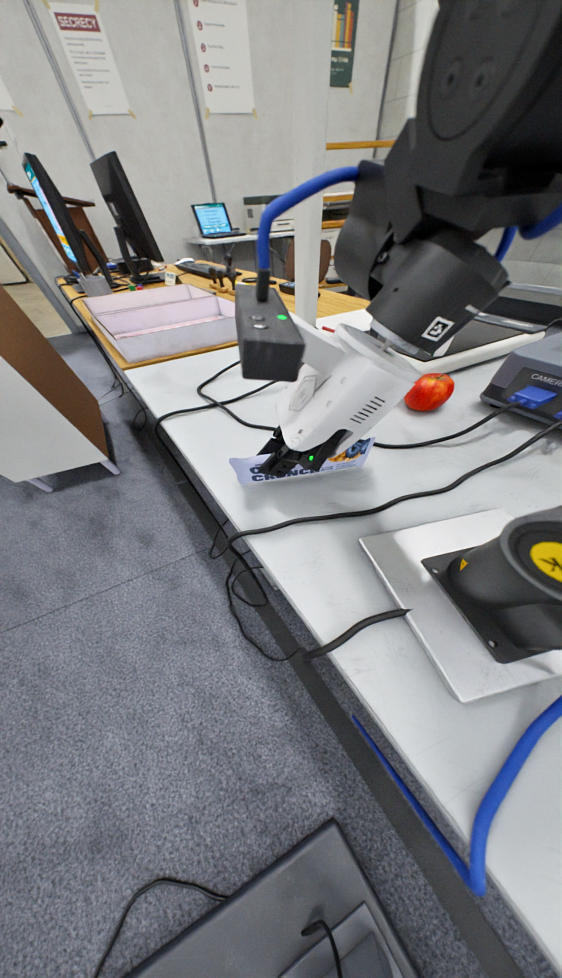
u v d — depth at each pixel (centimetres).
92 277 89.0
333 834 54.4
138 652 80.6
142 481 130.3
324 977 43.9
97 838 57.2
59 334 289.9
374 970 41.5
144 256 120.1
